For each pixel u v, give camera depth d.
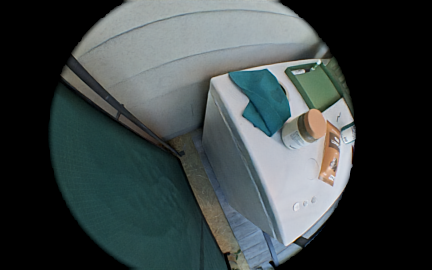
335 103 0.385
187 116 0.877
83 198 0.093
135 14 0.220
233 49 0.479
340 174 0.332
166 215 0.294
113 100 0.217
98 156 0.150
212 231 1.016
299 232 0.281
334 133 0.338
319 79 0.446
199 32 0.354
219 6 0.273
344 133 0.353
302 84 0.425
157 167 0.413
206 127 0.751
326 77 0.457
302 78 0.435
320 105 0.403
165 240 0.214
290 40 0.482
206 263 0.350
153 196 0.279
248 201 0.497
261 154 0.350
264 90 0.369
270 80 0.383
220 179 0.954
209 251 0.501
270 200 0.318
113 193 0.149
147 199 0.243
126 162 0.227
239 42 0.439
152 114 0.685
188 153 1.206
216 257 0.561
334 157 0.309
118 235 0.112
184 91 0.630
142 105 0.591
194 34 0.355
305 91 0.384
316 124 0.247
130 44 0.300
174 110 0.759
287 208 0.306
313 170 0.338
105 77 0.350
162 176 0.424
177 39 0.351
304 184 0.326
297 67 0.436
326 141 0.345
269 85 0.376
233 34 0.397
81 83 0.311
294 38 0.472
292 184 0.326
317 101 0.408
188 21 0.306
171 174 0.569
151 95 0.545
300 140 0.286
